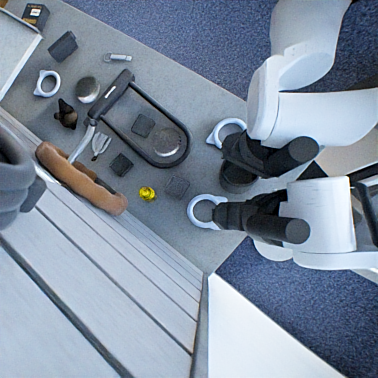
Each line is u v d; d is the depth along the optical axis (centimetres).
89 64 95.6
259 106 40.5
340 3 43.3
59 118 89.3
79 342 14.4
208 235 78.2
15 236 19.9
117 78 87.7
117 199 53.0
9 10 110.3
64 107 87.8
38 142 87.2
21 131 81.9
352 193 116.8
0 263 15.8
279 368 56.9
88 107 94.5
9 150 19.6
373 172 81.6
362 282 127.1
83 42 97.0
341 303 128.7
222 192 77.7
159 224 83.2
